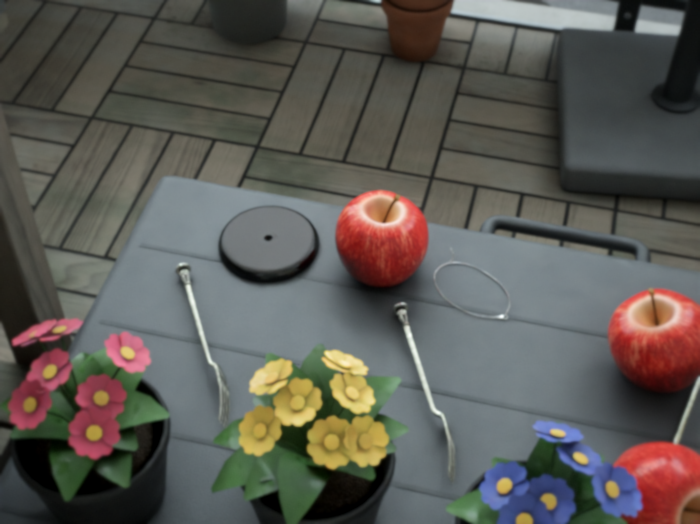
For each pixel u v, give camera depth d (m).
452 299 0.903
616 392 0.841
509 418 0.824
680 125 1.783
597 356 0.864
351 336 0.876
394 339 0.874
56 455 0.678
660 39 1.940
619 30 2.021
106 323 0.883
